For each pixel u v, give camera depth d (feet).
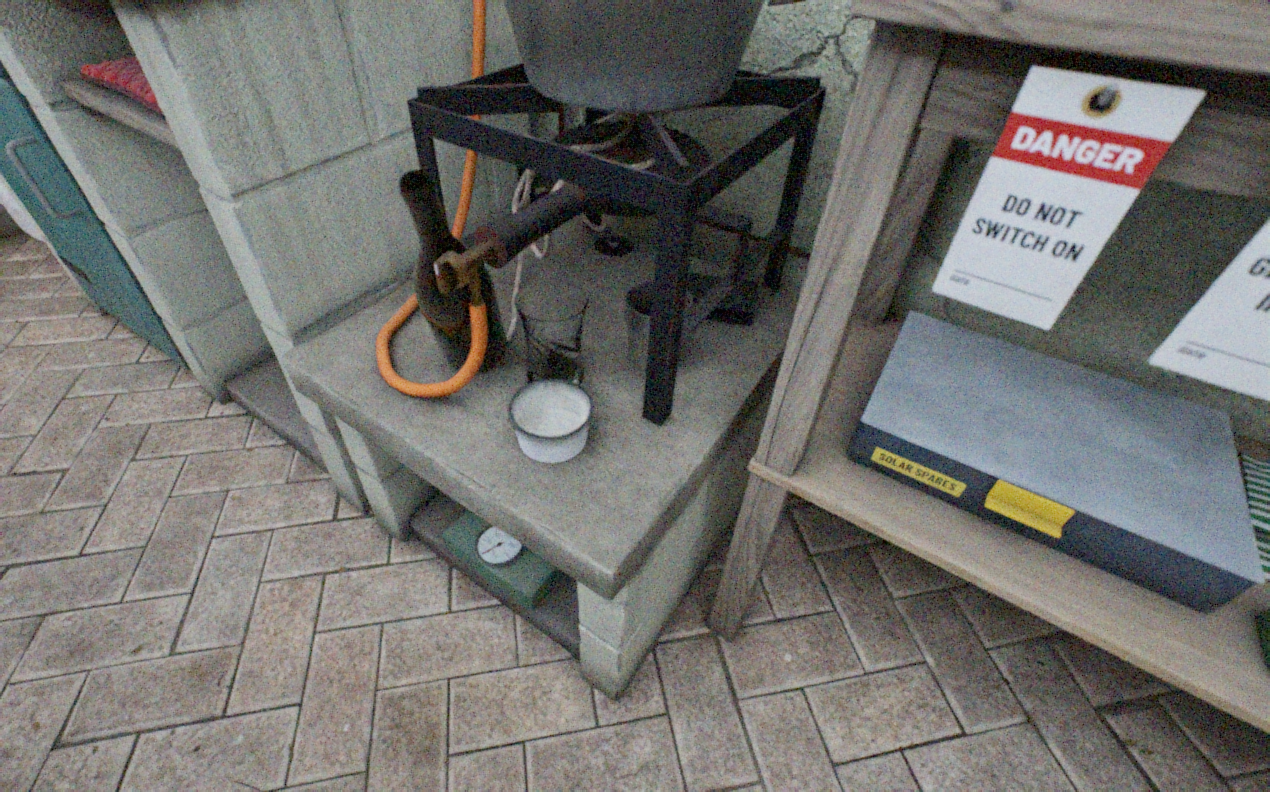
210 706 2.680
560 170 1.839
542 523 1.930
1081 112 1.054
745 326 2.721
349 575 3.175
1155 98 0.993
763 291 2.936
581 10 1.652
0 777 2.477
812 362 1.764
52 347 4.491
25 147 3.276
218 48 1.937
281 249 2.394
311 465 3.710
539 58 1.865
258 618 2.983
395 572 3.196
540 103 2.143
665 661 2.888
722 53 1.827
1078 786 2.553
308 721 2.646
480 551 2.919
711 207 2.290
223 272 3.717
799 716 2.716
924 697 2.789
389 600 3.077
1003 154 1.152
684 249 1.770
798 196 2.575
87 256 3.882
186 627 2.942
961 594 3.182
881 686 2.822
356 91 2.386
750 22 1.839
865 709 2.744
